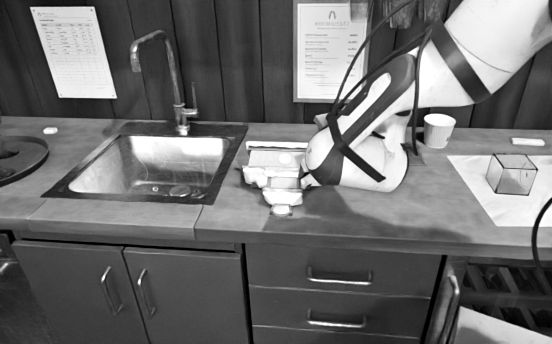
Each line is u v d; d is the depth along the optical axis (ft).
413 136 1.762
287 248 2.887
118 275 3.237
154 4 3.940
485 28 1.440
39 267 3.291
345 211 2.941
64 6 4.046
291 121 4.438
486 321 2.492
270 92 4.288
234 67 4.184
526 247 2.580
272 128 4.318
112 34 4.146
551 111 4.065
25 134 4.295
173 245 3.094
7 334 3.923
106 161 3.920
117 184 4.123
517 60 1.484
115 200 3.116
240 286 3.148
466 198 3.062
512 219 2.814
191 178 4.389
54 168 3.608
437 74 1.595
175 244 3.086
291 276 3.030
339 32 3.861
